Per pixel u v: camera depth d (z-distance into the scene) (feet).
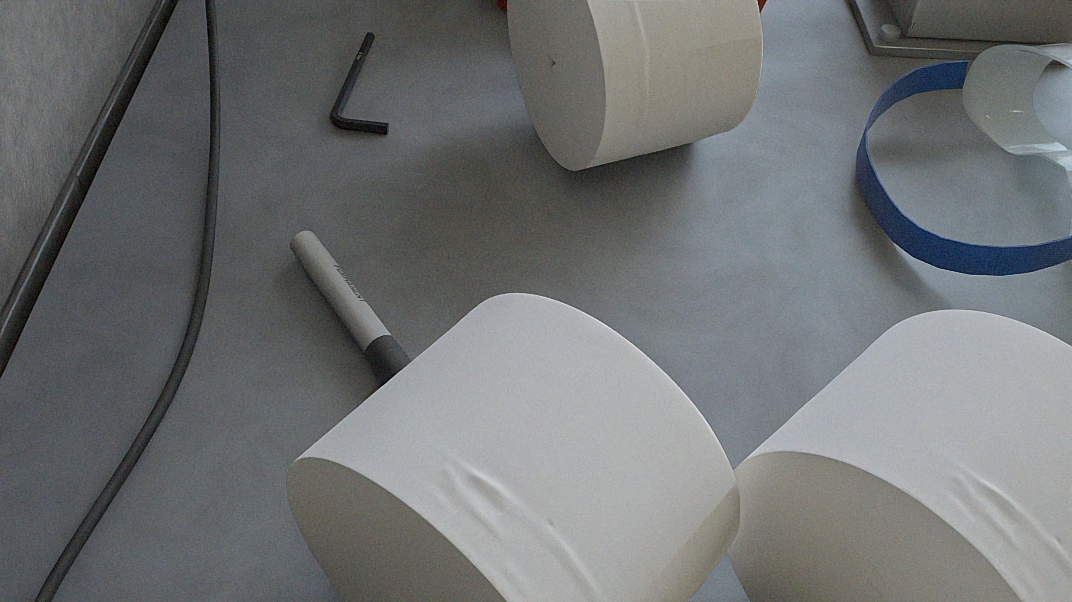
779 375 1.667
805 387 1.652
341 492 1.080
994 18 2.302
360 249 1.829
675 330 1.726
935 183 2.026
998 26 2.317
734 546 1.298
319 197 1.921
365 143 2.038
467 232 1.871
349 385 1.616
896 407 1.110
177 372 1.596
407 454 1.022
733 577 1.412
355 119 2.057
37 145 1.781
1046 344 1.153
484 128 2.087
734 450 1.560
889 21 2.393
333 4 2.391
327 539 1.205
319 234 1.851
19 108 1.710
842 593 1.172
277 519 1.446
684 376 1.657
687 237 1.886
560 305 1.171
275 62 2.219
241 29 2.303
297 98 2.132
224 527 1.433
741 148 2.076
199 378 1.614
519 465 1.019
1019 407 1.088
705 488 1.111
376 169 1.984
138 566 1.386
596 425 1.064
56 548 1.399
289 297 1.742
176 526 1.431
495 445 1.029
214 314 1.708
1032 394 1.100
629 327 1.726
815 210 1.953
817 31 2.397
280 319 1.706
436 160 2.010
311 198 1.918
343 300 1.670
